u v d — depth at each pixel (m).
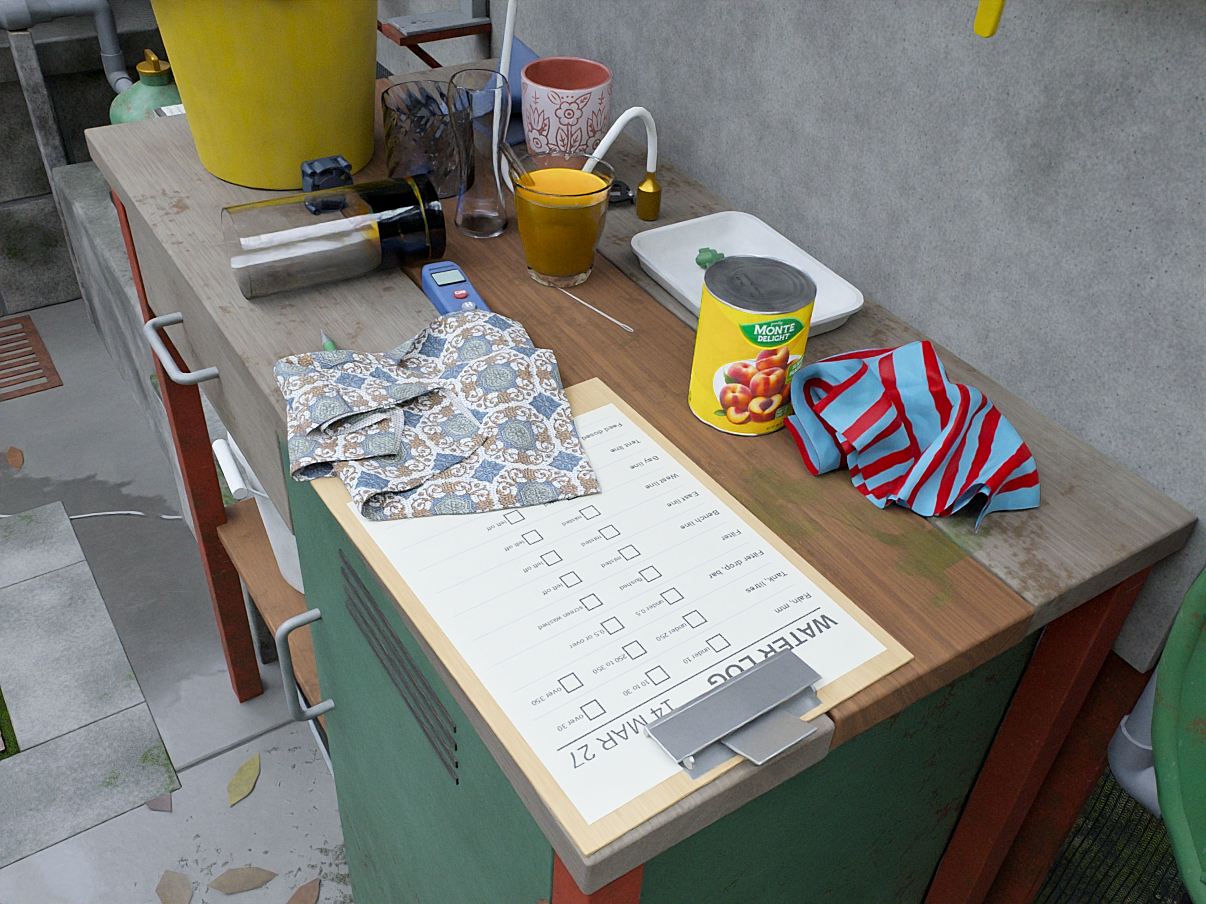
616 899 0.593
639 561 0.682
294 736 1.582
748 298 0.737
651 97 1.127
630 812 0.548
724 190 1.074
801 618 0.653
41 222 2.274
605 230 1.009
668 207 1.050
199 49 0.944
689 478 0.744
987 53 0.780
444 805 0.782
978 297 0.853
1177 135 0.686
